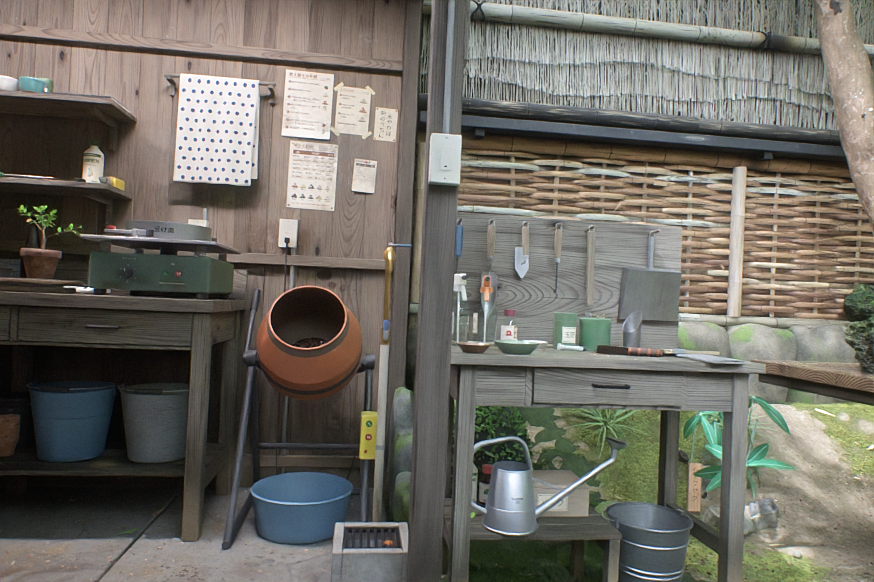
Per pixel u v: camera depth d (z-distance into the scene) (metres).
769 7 3.284
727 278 3.215
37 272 2.034
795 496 2.458
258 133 2.629
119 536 2.035
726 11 3.234
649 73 3.168
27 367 2.405
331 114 2.669
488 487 1.799
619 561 1.724
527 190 3.045
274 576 1.797
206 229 2.222
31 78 2.293
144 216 2.565
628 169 3.122
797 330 3.160
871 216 2.940
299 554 1.957
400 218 2.641
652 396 1.584
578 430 2.664
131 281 2.043
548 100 3.105
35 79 2.301
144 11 2.574
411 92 2.653
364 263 2.650
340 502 2.098
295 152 2.646
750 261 3.245
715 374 1.618
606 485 2.407
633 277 1.941
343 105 2.674
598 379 1.566
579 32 3.118
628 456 2.561
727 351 3.003
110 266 2.035
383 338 2.045
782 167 3.186
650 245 1.975
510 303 1.942
